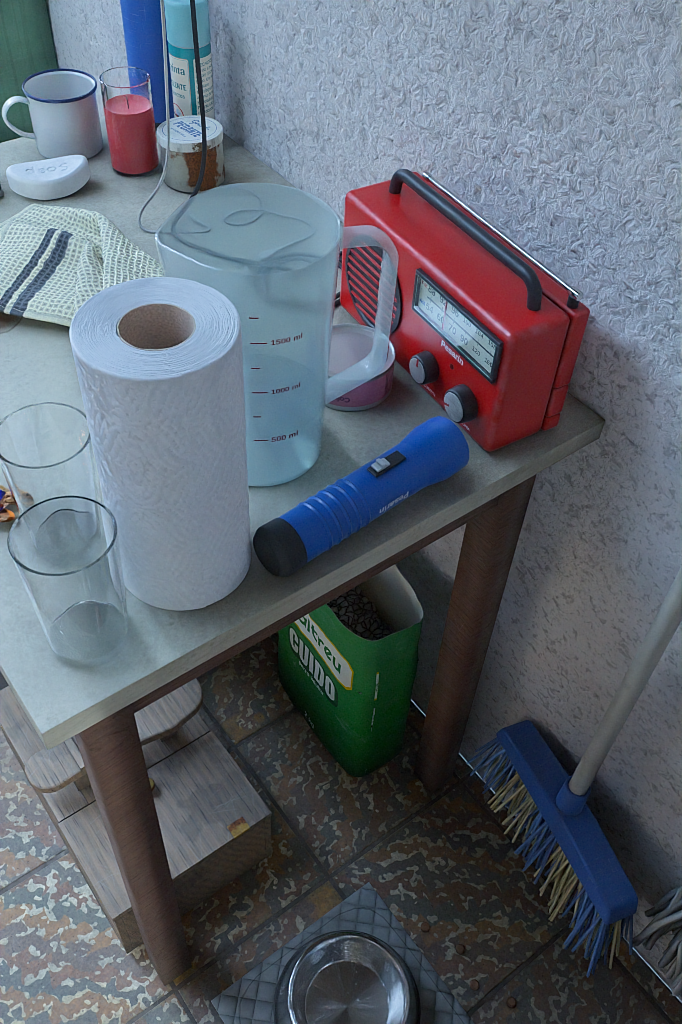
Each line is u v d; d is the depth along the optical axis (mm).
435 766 1375
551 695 1188
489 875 1353
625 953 1290
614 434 898
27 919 1283
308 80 1051
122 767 814
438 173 942
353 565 768
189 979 1243
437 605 1331
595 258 824
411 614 1277
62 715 657
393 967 1212
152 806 894
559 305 788
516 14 781
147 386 557
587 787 1096
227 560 705
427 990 1242
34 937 1268
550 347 786
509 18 789
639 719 1060
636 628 995
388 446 855
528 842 1207
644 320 810
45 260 990
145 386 557
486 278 804
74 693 669
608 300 833
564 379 830
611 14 710
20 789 1407
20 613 713
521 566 1120
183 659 699
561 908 1180
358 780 1443
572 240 837
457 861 1365
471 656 1170
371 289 913
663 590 936
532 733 1218
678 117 701
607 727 1004
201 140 1090
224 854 1239
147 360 566
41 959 1250
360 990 1229
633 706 974
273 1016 1212
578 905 1147
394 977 1213
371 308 927
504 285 799
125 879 1020
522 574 1125
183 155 1097
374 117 986
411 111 936
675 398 819
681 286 764
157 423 579
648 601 961
